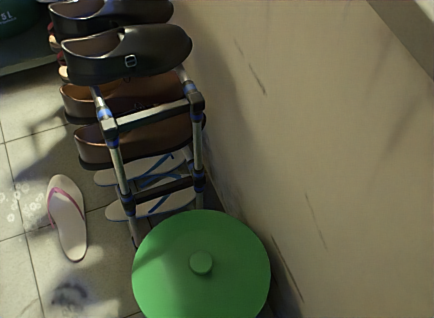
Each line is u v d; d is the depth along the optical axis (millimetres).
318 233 801
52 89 1612
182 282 963
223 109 1094
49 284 1272
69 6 938
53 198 1388
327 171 700
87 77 882
